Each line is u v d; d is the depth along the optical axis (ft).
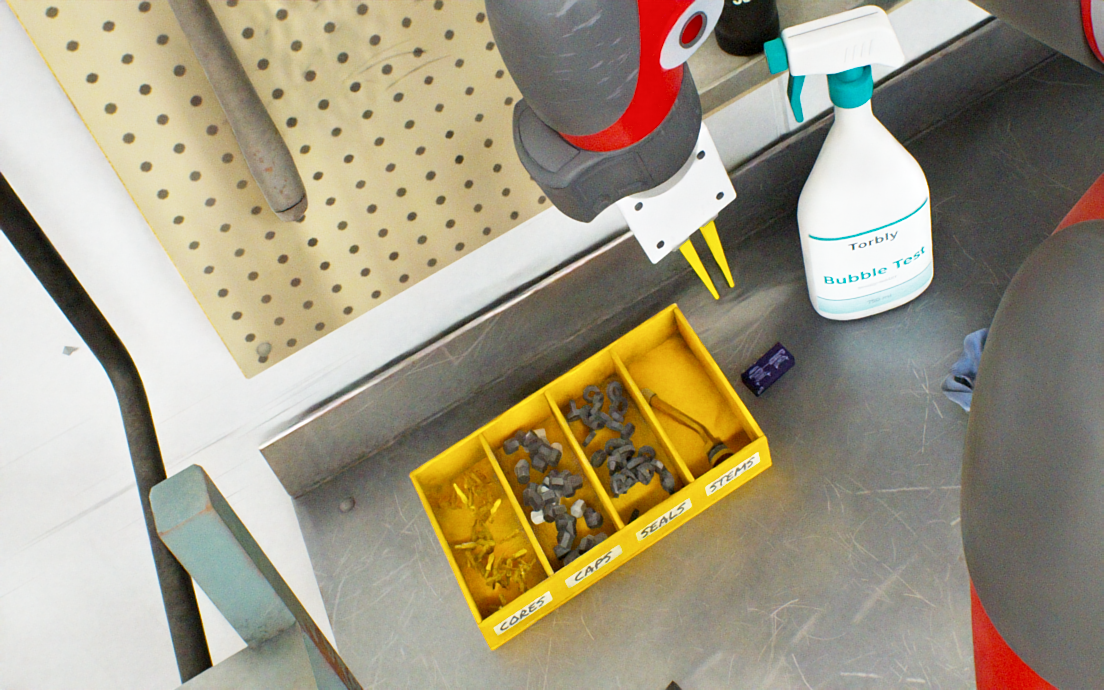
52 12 2.863
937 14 4.080
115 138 3.100
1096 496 1.210
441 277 3.893
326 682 2.958
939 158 4.107
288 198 3.143
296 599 2.893
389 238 3.608
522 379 4.035
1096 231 1.214
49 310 3.414
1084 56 1.748
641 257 4.002
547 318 3.993
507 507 3.790
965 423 3.604
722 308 3.999
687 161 2.729
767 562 3.524
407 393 3.940
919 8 4.034
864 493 3.564
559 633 3.557
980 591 1.432
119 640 4.252
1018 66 4.182
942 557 3.416
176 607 2.954
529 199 3.729
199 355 3.699
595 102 2.353
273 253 3.480
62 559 3.944
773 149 3.973
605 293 4.031
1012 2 1.799
